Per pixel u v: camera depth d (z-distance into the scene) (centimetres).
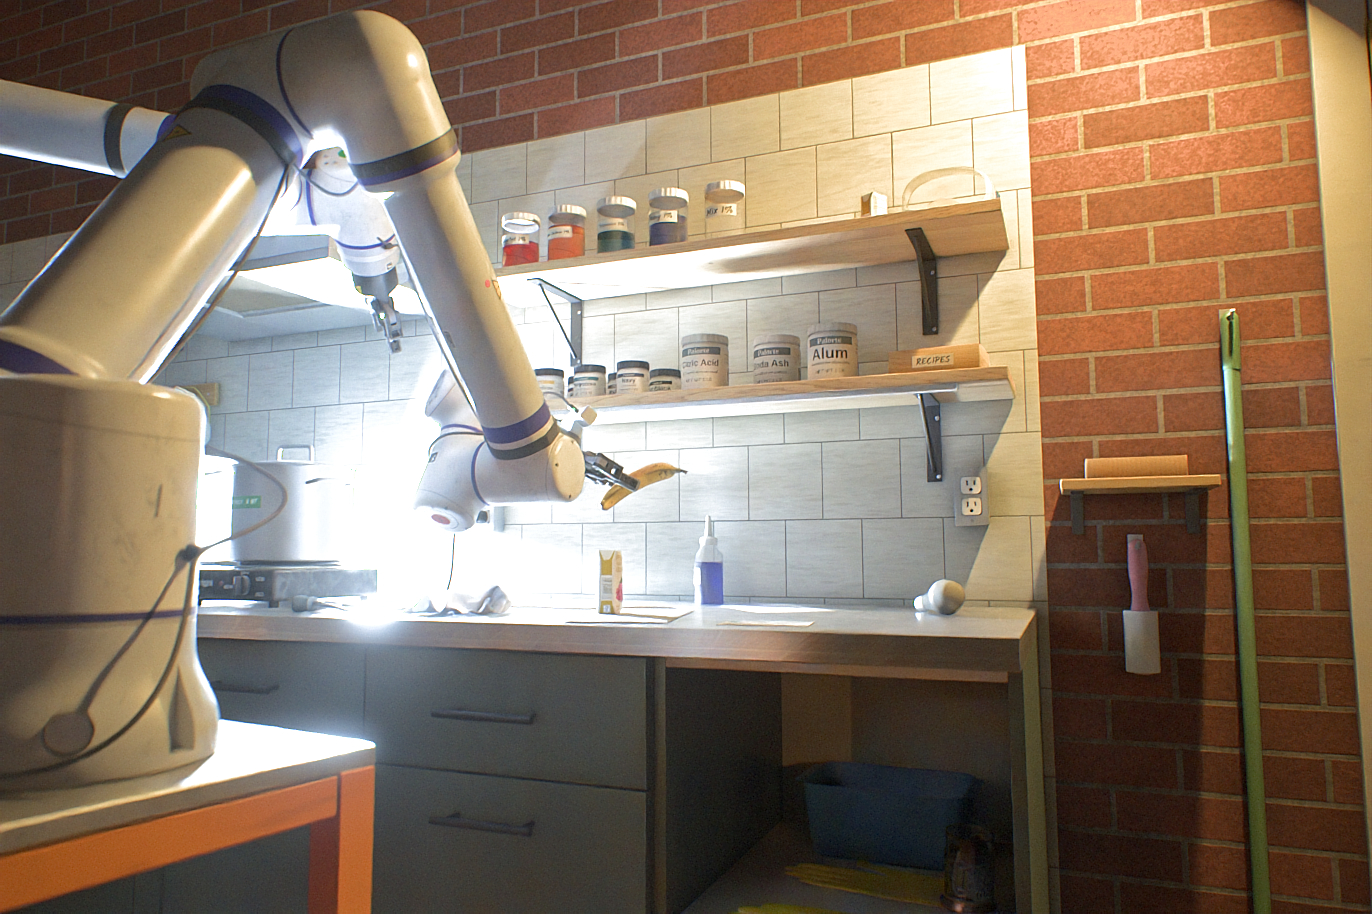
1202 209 163.6
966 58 181.6
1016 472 171.4
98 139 129.0
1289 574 153.8
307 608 162.4
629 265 183.9
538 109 218.7
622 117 209.9
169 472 71.2
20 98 128.1
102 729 64.7
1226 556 157.5
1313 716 150.8
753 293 194.1
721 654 124.6
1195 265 163.2
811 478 185.9
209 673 161.5
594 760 132.4
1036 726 143.3
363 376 231.5
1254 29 163.0
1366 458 150.0
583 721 133.6
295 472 185.5
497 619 143.9
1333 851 148.3
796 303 190.4
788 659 121.0
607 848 130.5
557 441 135.1
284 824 70.0
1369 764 146.3
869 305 184.6
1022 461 171.2
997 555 171.3
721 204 179.8
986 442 173.9
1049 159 174.1
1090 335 168.7
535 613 157.7
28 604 64.9
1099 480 152.2
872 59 188.9
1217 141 163.6
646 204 205.6
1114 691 162.1
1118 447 165.3
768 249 174.5
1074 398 168.7
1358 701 147.7
